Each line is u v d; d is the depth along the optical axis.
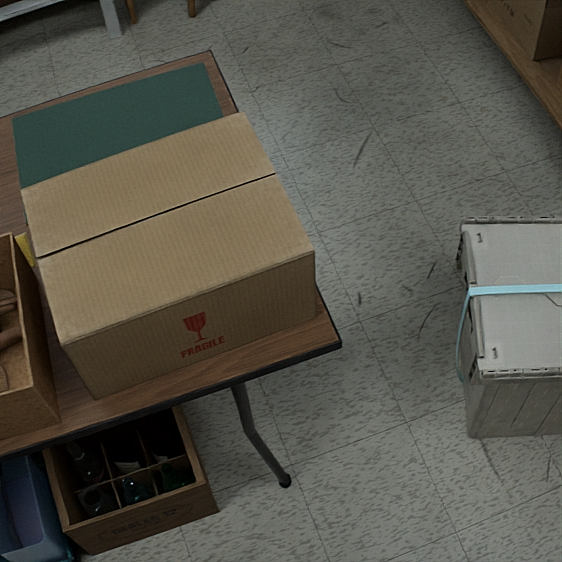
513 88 2.553
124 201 1.157
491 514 1.842
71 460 1.927
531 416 1.806
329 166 2.412
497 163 2.391
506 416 1.802
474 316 1.624
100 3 2.661
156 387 1.211
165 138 1.223
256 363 1.224
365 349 2.091
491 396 1.684
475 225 1.750
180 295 1.075
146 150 1.211
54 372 1.232
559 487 1.863
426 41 2.684
